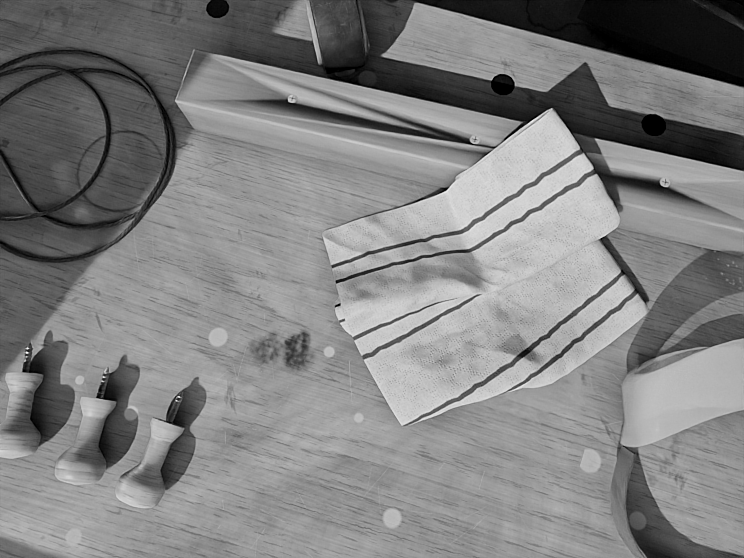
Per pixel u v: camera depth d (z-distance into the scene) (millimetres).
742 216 370
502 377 370
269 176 425
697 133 431
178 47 450
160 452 363
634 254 410
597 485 374
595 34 1451
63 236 415
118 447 381
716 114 435
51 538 368
